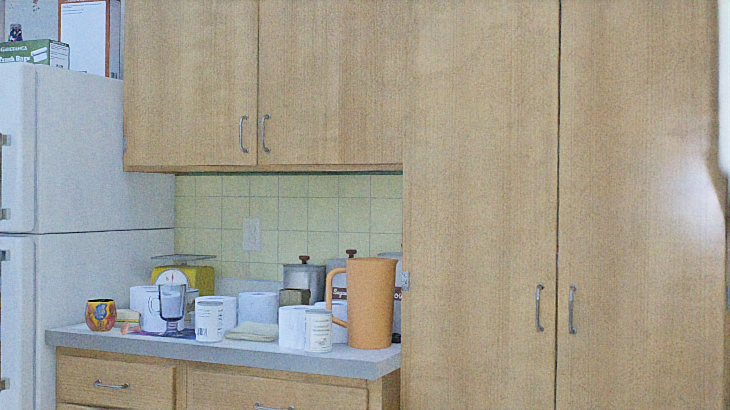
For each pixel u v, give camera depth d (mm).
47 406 2326
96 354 2275
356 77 2242
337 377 1979
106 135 2538
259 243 2755
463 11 1934
